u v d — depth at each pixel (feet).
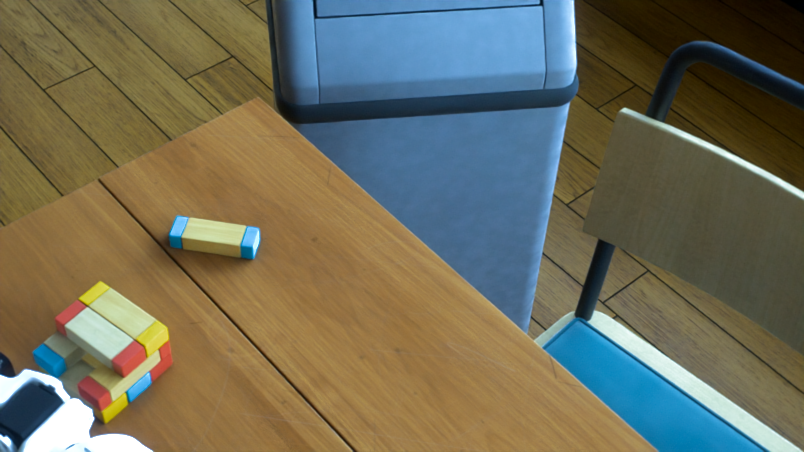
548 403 3.367
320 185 3.895
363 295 3.602
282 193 3.867
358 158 4.972
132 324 3.298
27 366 3.399
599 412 3.352
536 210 5.350
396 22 4.665
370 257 3.700
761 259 4.070
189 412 3.314
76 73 7.873
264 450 3.242
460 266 5.570
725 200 4.048
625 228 4.352
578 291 6.786
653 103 4.066
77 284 3.598
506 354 3.474
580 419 3.335
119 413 3.306
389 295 3.604
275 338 3.488
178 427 3.282
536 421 3.327
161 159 3.952
